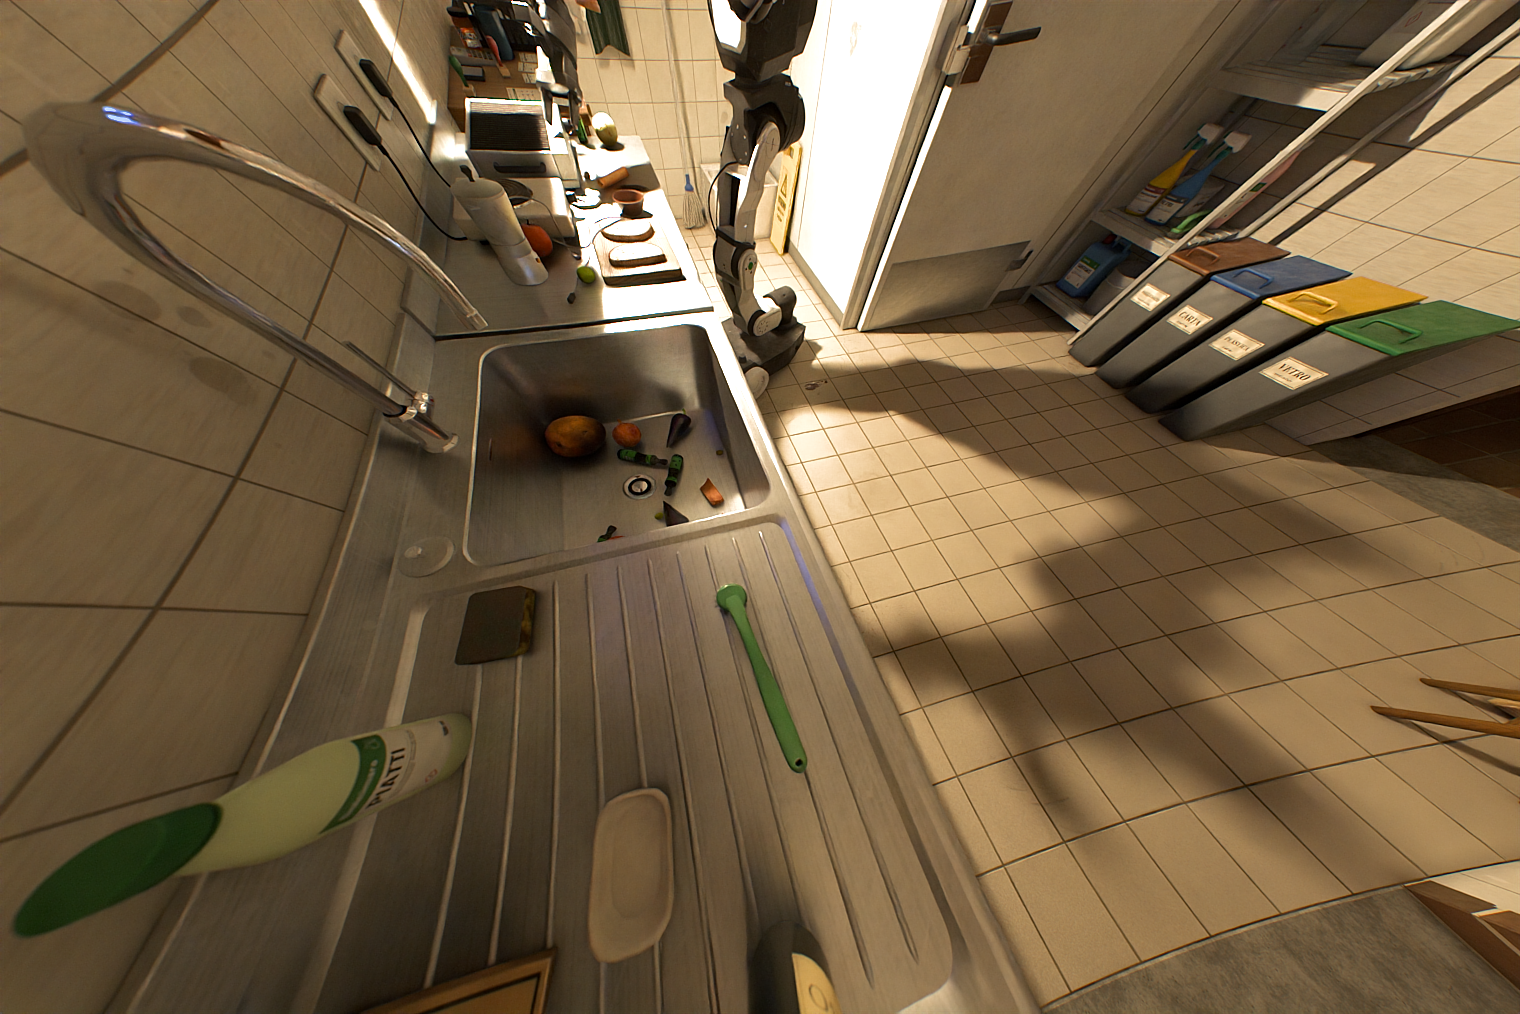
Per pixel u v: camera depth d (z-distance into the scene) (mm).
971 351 2162
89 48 433
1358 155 1609
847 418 1852
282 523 400
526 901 339
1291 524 1586
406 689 417
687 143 2581
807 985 276
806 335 2210
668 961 324
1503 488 1697
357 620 427
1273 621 1375
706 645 448
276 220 521
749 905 337
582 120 1347
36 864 267
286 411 439
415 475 560
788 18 1001
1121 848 1042
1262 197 1779
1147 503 1623
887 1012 317
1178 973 952
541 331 753
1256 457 1768
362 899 342
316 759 277
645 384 904
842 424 1829
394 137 881
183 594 329
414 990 320
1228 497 1649
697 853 352
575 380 840
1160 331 1790
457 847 355
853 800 376
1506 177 1439
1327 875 1056
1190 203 1869
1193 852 1051
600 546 507
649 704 413
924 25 1318
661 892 335
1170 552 1502
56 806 272
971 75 1335
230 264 448
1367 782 1158
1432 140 1513
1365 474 1724
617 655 439
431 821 364
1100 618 1352
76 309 338
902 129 1466
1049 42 1347
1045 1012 908
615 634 452
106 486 314
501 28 1481
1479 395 1600
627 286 852
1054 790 1091
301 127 631
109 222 323
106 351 341
